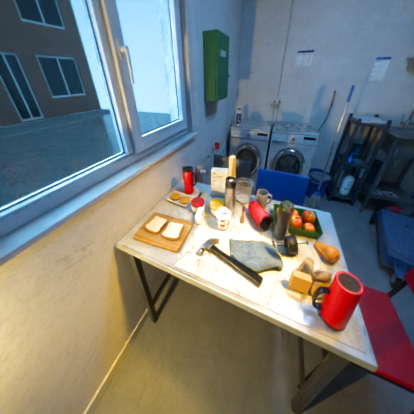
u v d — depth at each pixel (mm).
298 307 640
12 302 569
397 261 1509
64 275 711
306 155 2249
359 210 2318
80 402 893
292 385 1041
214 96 1625
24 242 539
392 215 1967
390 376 714
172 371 1102
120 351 1126
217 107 2065
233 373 1089
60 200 702
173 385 1052
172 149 1225
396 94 2065
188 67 1340
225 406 980
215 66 1510
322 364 701
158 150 1198
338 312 541
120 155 968
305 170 2334
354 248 1845
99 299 898
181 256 833
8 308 562
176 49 1215
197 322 1319
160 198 1265
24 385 641
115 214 905
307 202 2524
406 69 1945
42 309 656
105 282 917
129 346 1190
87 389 922
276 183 1411
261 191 1130
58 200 695
